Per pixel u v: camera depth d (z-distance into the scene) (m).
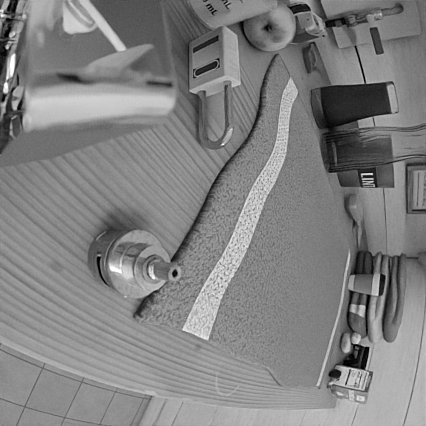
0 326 0.092
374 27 0.360
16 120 0.100
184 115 0.188
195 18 0.196
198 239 0.189
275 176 0.289
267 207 0.276
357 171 0.516
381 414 0.664
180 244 0.186
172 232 0.180
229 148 0.232
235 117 0.240
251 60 0.268
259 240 0.263
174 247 0.181
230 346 0.221
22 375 0.722
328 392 0.624
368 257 0.746
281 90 0.313
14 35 0.074
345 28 0.433
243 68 0.254
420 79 0.445
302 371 0.388
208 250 0.199
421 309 0.817
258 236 0.261
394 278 0.661
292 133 0.337
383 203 0.817
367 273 0.722
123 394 1.070
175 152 0.182
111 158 0.143
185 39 0.187
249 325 0.249
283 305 0.313
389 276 0.709
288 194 0.320
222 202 0.212
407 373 0.704
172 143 0.180
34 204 0.109
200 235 0.190
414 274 0.920
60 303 0.118
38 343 0.106
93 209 0.135
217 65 0.171
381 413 0.666
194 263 0.187
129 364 0.148
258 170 0.259
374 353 0.832
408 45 0.401
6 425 0.615
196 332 0.186
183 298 0.177
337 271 0.542
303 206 0.362
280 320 0.308
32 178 0.108
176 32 0.179
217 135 0.219
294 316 0.344
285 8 0.219
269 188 0.278
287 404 0.364
